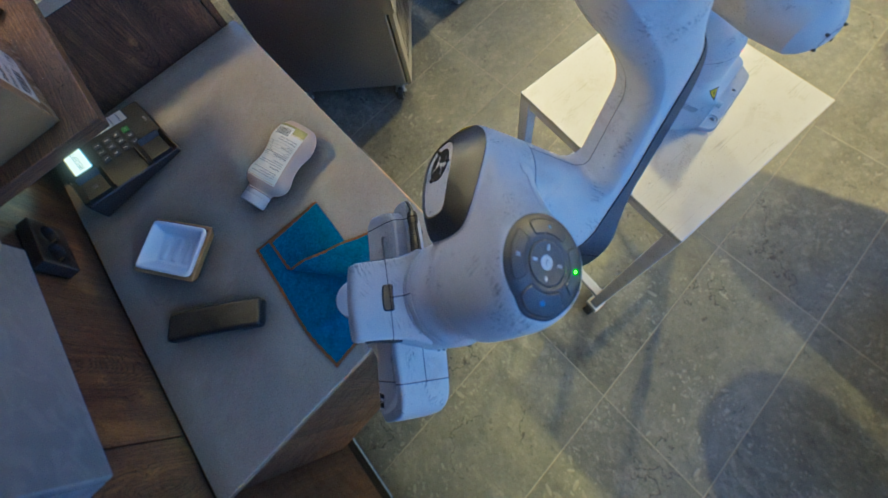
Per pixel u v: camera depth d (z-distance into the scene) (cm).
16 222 83.0
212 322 83.5
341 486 115.9
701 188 84.3
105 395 70.3
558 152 186.4
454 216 39.7
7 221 81.1
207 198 100.5
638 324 152.9
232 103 112.3
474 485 138.7
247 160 103.7
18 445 42.2
